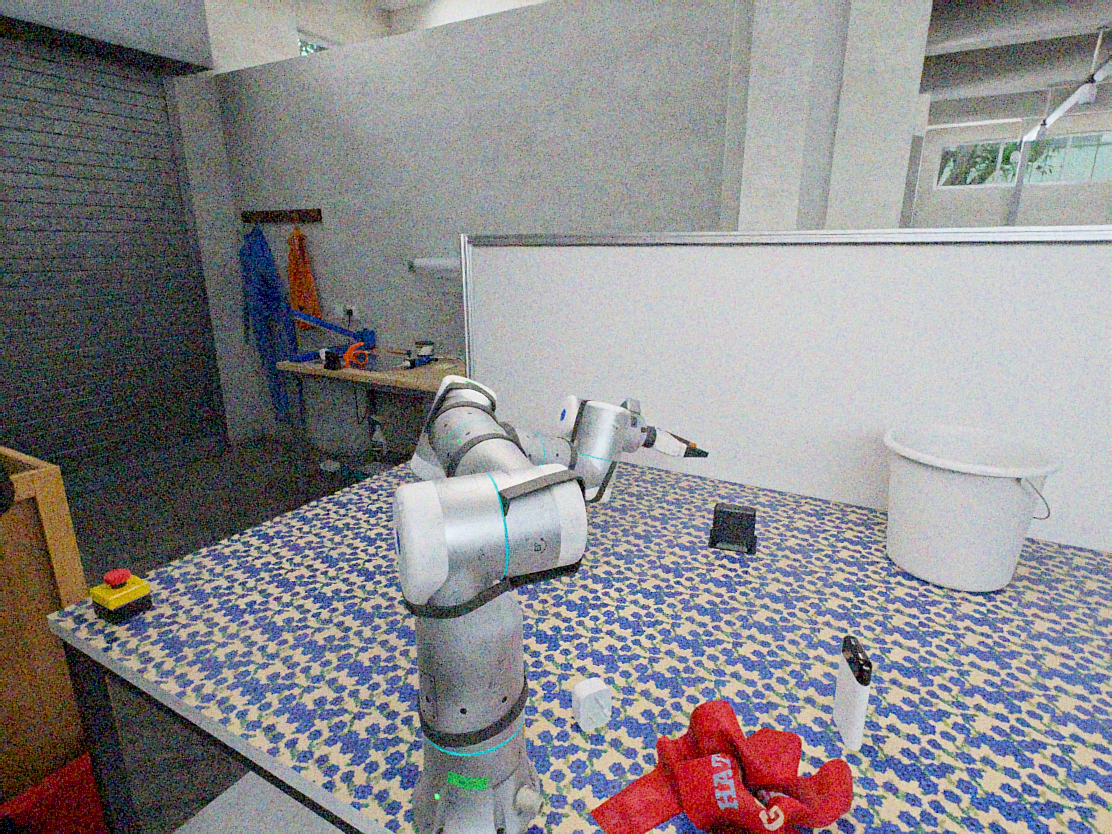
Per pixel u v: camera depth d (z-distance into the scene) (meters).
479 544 0.619
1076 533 1.392
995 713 0.903
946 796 0.768
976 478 1.130
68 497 3.793
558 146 3.140
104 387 3.888
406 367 3.342
